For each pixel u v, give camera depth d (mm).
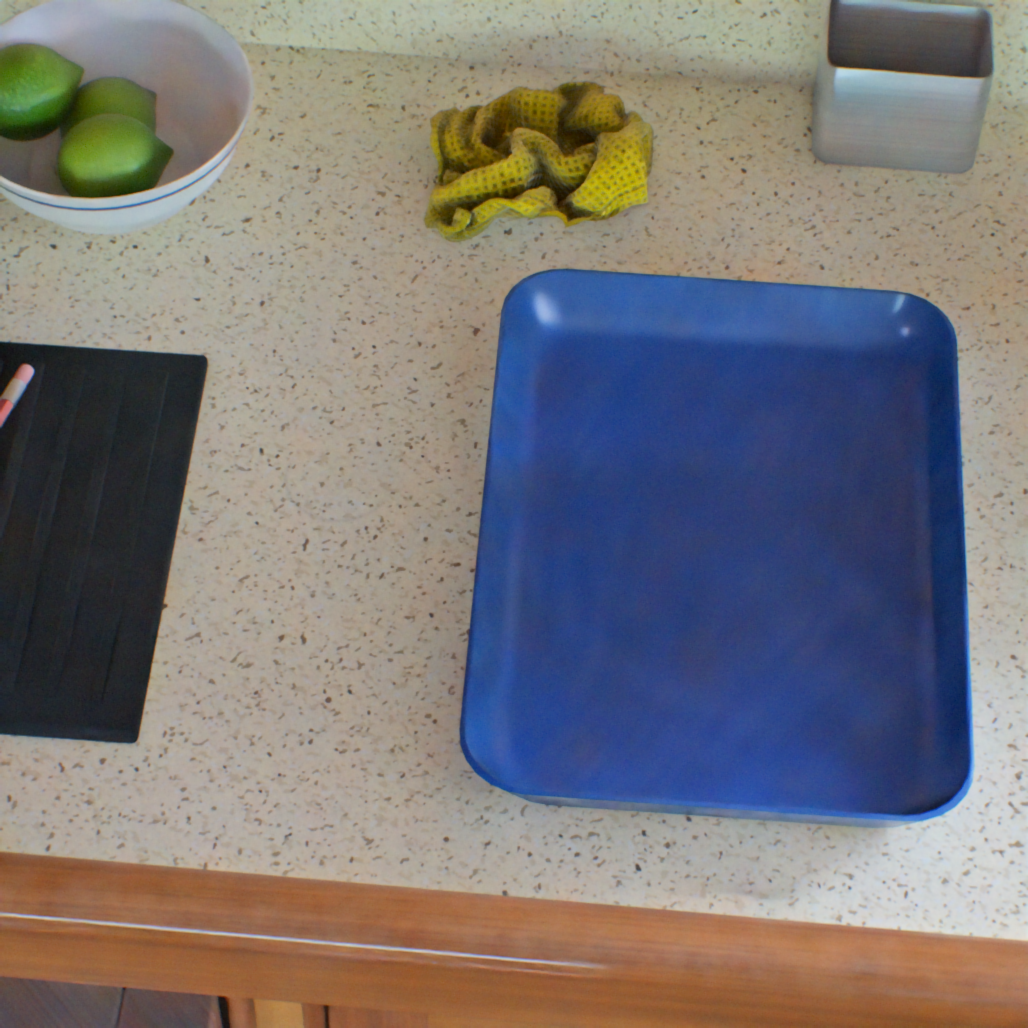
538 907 1078
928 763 1139
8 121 1284
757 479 1235
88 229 1290
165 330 1284
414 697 1159
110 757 1135
